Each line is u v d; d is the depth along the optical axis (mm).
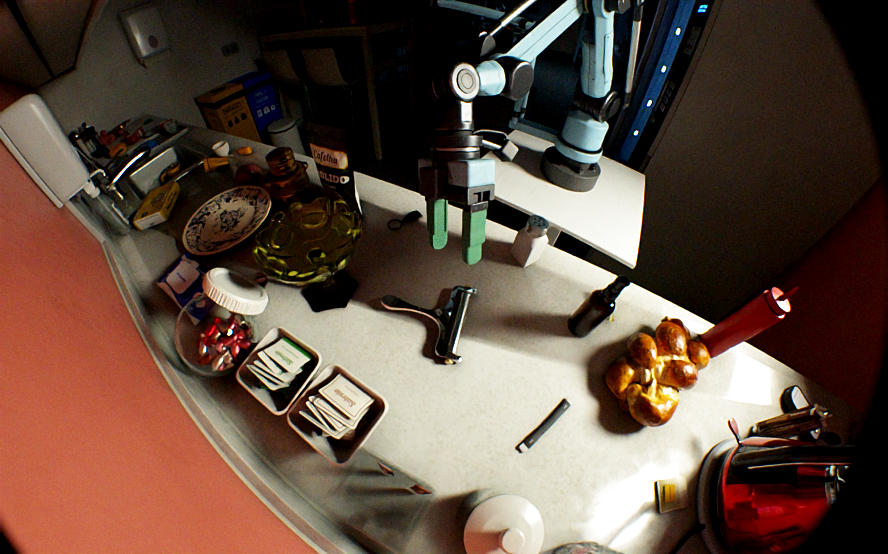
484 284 491
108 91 1222
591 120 505
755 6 284
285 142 2125
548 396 362
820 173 372
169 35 1387
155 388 269
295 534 214
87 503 74
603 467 288
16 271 141
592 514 251
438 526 265
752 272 713
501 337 426
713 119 554
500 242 554
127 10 1011
